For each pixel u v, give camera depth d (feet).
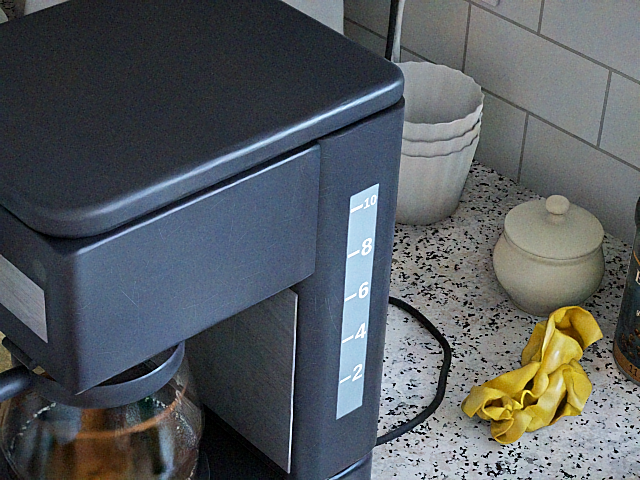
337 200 2.920
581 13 4.187
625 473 3.643
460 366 3.930
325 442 3.281
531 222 4.025
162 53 2.919
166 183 2.587
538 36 4.331
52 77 2.831
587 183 4.411
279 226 2.838
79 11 3.040
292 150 2.789
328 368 3.160
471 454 3.674
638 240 3.749
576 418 3.790
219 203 2.696
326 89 2.837
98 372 2.685
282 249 2.876
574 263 3.968
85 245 2.533
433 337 4.019
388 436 3.683
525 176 4.581
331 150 2.845
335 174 2.882
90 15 3.028
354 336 3.168
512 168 4.608
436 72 4.453
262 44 2.963
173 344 2.805
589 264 3.998
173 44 2.949
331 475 3.362
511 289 4.043
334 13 4.379
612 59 4.170
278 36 2.991
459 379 3.890
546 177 4.520
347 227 2.981
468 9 4.487
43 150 2.635
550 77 4.358
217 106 2.773
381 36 4.801
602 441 3.728
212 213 2.695
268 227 2.818
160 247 2.645
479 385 3.874
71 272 2.526
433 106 4.496
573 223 4.024
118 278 2.609
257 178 2.734
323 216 2.927
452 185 4.352
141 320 2.699
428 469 3.627
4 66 2.856
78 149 2.642
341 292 3.067
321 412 3.220
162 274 2.680
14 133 2.674
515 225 4.032
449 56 4.618
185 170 2.611
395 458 3.652
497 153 4.629
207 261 2.746
